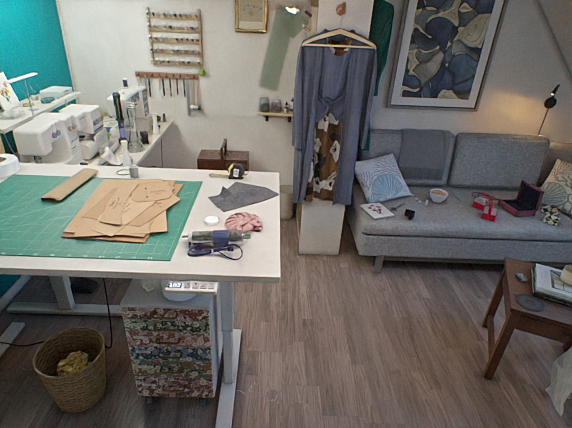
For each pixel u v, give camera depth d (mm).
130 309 1605
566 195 2916
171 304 1599
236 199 1564
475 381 2096
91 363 1741
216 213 1498
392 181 2969
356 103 2438
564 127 3352
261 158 3493
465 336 2379
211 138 3407
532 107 3272
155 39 2983
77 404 1818
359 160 3165
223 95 3232
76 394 1779
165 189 1617
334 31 2260
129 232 1322
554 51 3065
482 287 2802
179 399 1934
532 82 3176
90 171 1742
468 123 3338
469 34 2975
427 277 2880
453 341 2340
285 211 3500
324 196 2788
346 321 2451
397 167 3059
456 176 3186
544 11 2909
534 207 2846
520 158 3125
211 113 3303
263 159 3498
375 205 2870
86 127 2427
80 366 1811
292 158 3492
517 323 1910
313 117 2476
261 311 2499
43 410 1855
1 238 1287
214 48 3061
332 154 2665
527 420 1909
